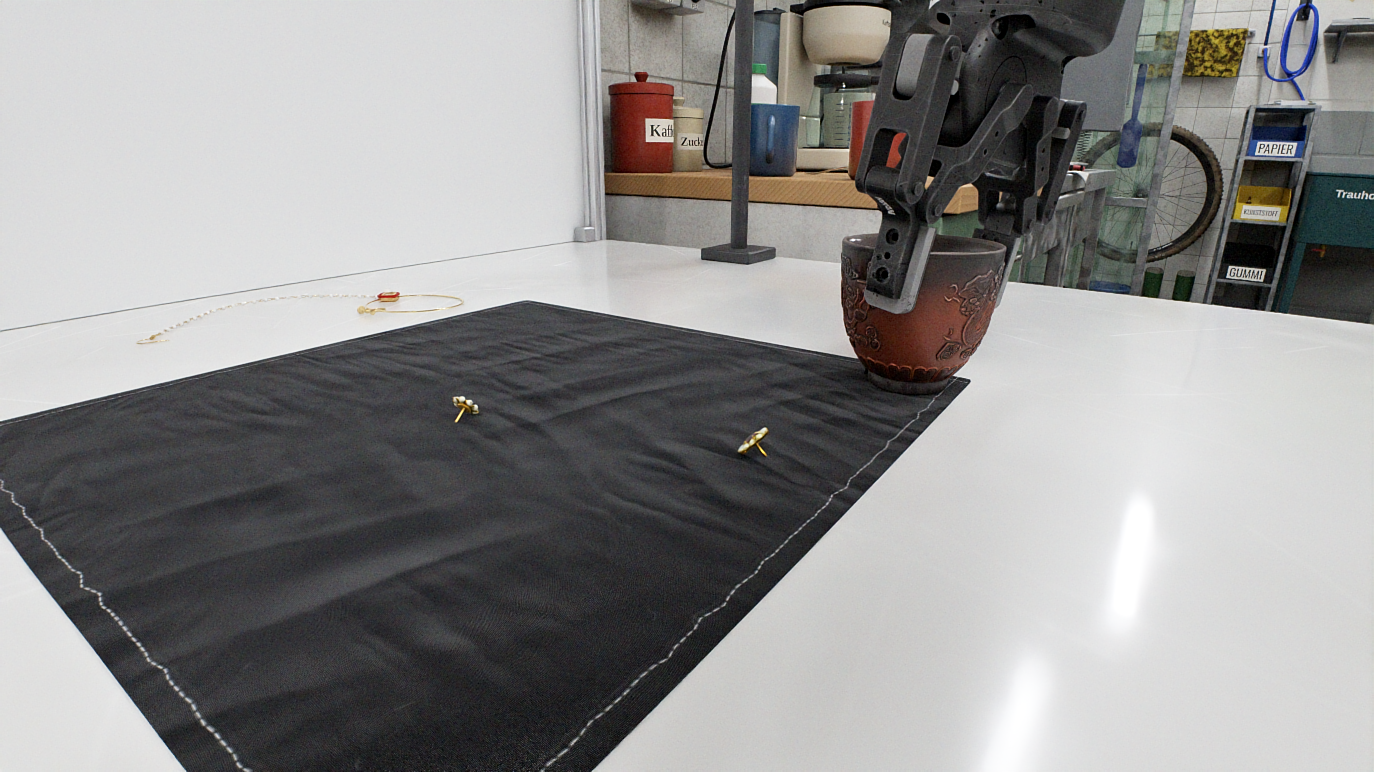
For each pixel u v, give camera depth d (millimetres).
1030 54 272
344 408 303
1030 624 168
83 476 236
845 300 325
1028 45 268
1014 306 523
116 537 199
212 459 251
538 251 782
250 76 530
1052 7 243
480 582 182
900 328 302
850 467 251
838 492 232
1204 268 3580
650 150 1048
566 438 274
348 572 185
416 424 286
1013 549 200
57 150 441
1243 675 149
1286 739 132
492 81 720
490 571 187
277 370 355
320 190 595
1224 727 135
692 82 1294
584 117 830
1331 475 246
